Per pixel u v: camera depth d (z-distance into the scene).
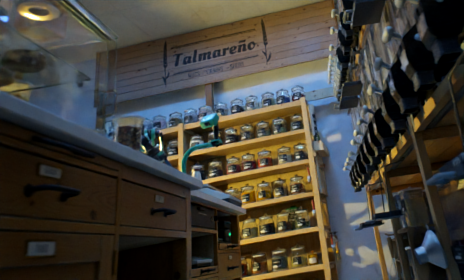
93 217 0.959
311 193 3.348
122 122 1.715
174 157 3.681
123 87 4.283
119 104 4.362
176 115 4.195
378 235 3.174
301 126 3.611
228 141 3.662
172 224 1.387
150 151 1.880
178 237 1.422
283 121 3.718
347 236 3.498
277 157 3.814
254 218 3.663
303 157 3.496
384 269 3.088
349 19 2.320
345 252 3.459
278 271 3.198
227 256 2.286
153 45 4.398
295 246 3.519
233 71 4.113
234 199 2.508
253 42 4.187
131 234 1.113
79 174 0.930
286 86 4.081
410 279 2.290
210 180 3.545
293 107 3.753
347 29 2.473
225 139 3.686
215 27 4.335
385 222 3.481
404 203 2.219
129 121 1.716
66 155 0.895
